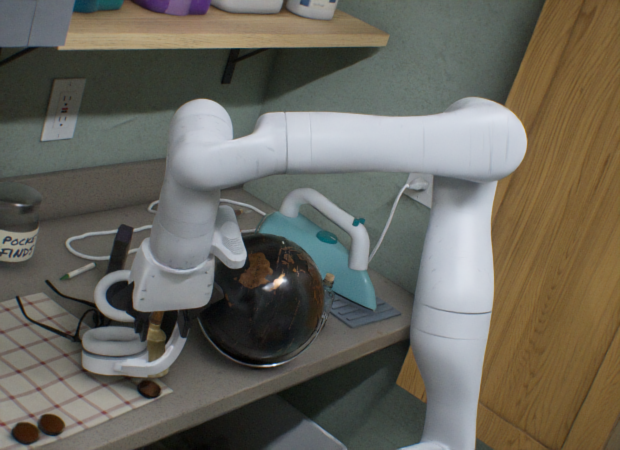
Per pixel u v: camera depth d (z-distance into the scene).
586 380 1.839
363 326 1.983
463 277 1.267
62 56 1.847
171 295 1.388
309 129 1.212
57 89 1.866
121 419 1.508
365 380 2.282
